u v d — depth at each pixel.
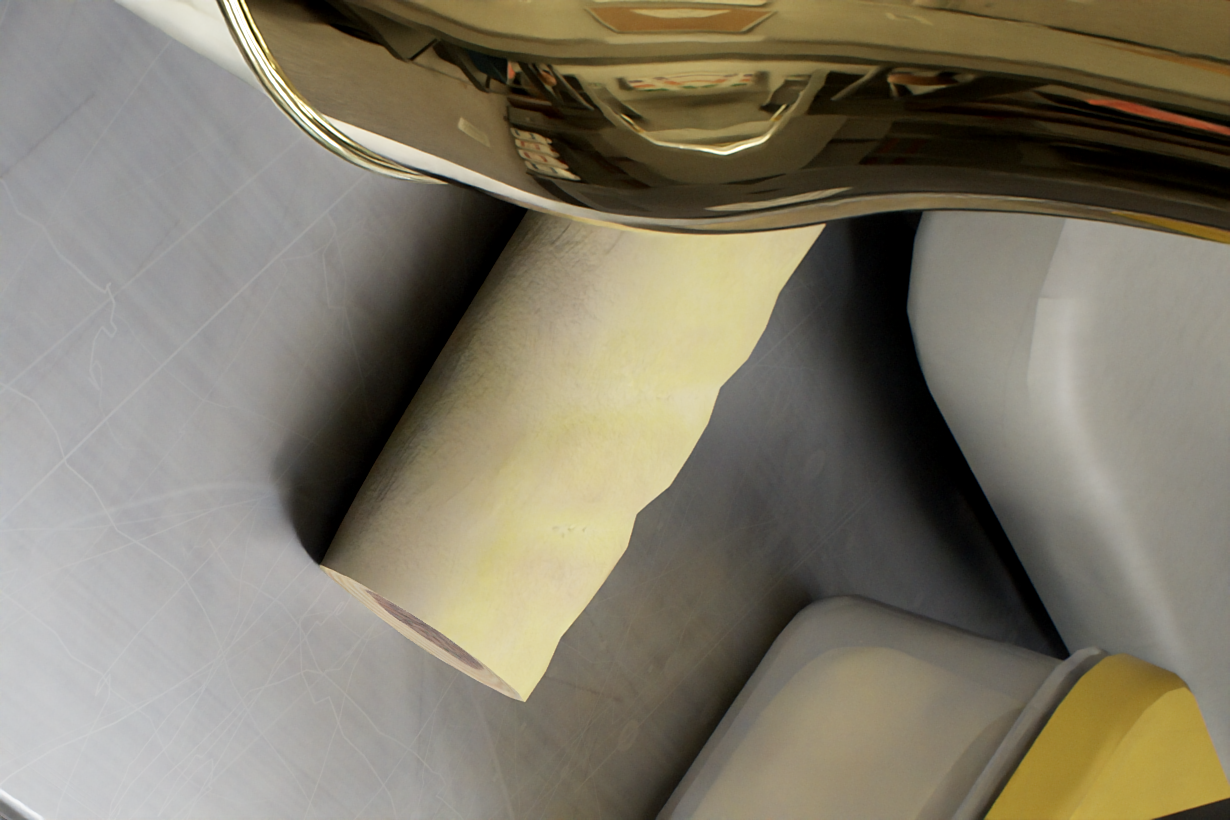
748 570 0.603
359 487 0.490
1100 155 0.192
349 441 0.482
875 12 0.192
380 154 0.233
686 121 0.205
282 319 0.456
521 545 0.475
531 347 0.473
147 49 0.409
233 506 0.467
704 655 0.604
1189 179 0.190
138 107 0.412
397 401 0.487
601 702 0.581
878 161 0.205
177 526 0.458
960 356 0.570
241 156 0.433
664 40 0.199
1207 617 0.661
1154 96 0.185
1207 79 0.182
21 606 0.439
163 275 0.431
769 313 0.504
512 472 0.472
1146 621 0.651
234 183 0.434
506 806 0.571
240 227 0.439
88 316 0.423
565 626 0.498
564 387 0.474
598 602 0.564
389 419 0.488
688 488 0.571
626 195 0.217
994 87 0.192
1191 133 0.186
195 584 0.468
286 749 0.506
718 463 0.575
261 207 0.441
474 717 0.548
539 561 0.477
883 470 0.628
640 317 0.475
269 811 0.511
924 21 0.191
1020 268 0.551
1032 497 0.610
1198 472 0.621
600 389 0.476
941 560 0.668
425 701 0.533
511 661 0.485
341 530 0.482
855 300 0.588
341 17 0.212
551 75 0.205
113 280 0.424
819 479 0.609
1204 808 0.076
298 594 0.490
